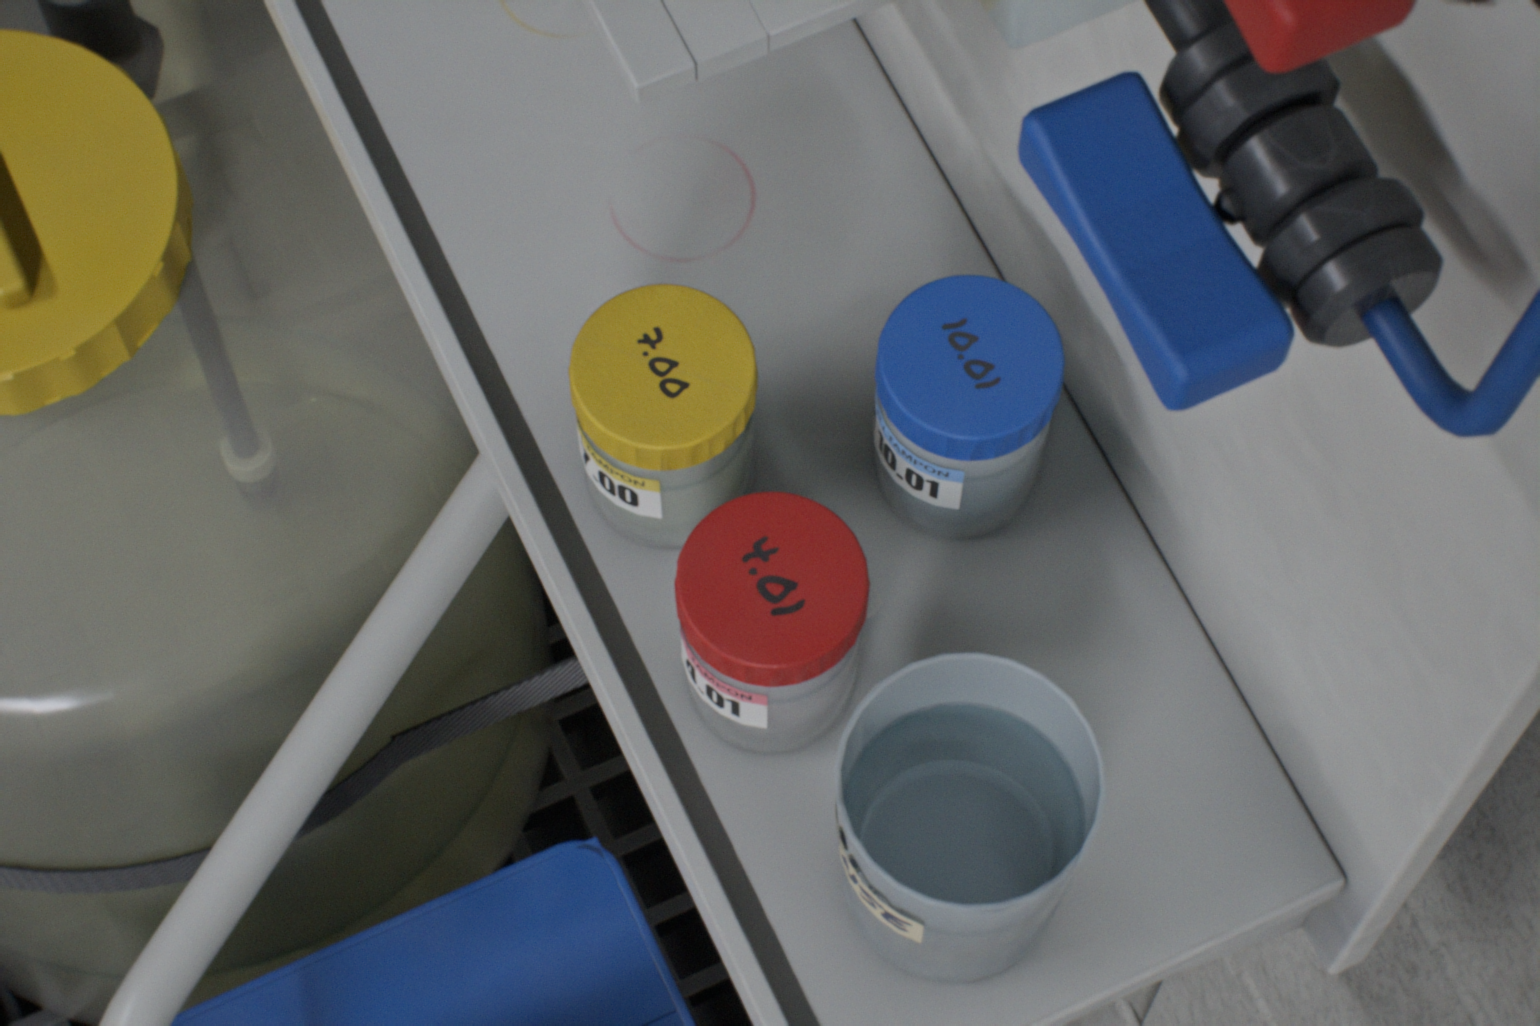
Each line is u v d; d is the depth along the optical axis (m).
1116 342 0.748
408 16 0.849
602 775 1.739
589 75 0.841
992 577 0.779
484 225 0.821
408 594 1.023
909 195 0.826
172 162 1.214
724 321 0.737
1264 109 0.513
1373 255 0.498
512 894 1.352
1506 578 0.581
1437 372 0.500
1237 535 0.720
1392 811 0.696
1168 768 0.757
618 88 0.840
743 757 0.758
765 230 0.821
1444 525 0.599
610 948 1.342
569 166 0.829
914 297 0.740
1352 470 0.634
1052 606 0.775
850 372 0.803
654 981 1.336
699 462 0.734
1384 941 0.883
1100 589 0.777
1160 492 0.763
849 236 0.821
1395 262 0.498
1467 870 0.794
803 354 0.805
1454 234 0.541
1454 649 0.621
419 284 0.804
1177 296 0.503
